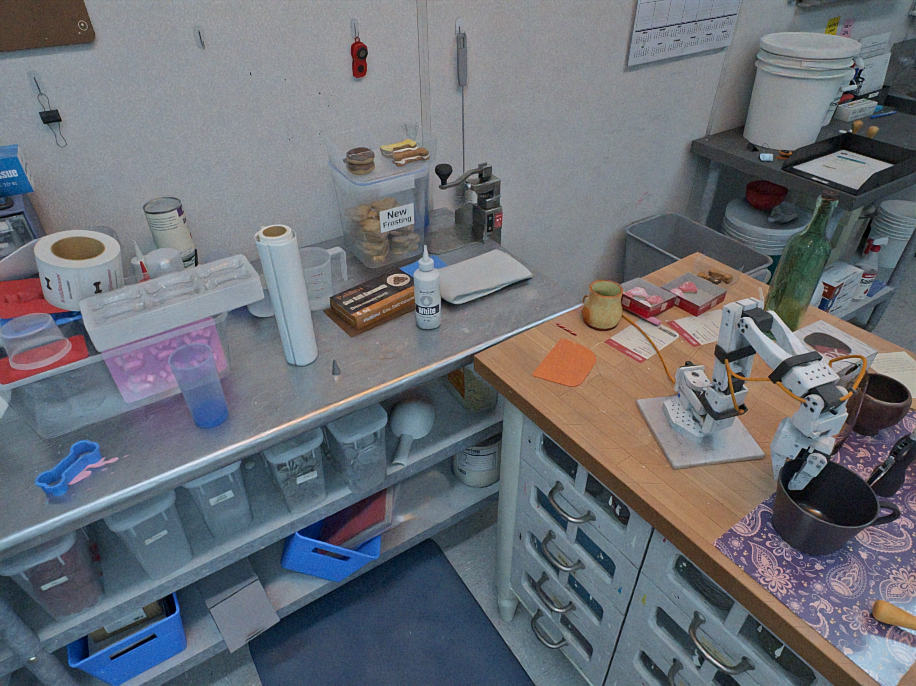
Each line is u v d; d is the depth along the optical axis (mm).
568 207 2077
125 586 1206
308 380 1158
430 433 1526
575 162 1984
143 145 1277
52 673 1159
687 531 867
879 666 718
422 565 1823
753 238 2283
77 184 1249
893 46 2647
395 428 1508
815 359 783
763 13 2101
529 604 1472
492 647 1629
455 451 1520
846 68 1926
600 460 973
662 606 1016
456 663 1598
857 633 749
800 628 756
